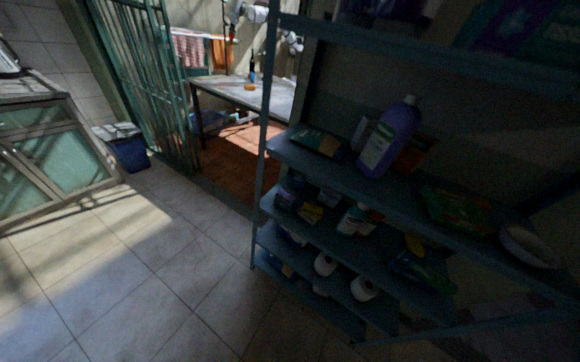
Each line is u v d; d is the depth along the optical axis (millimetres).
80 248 1194
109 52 1467
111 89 1686
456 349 1155
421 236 801
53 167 1217
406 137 437
